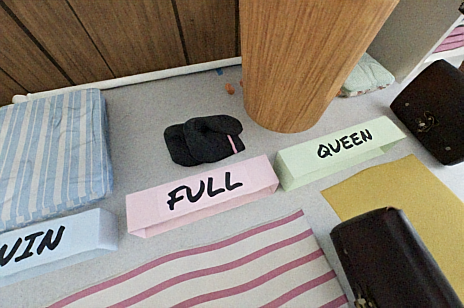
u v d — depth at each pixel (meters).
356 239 0.243
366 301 0.240
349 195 0.360
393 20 0.506
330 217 0.338
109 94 0.475
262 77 0.324
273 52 0.275
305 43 0.247
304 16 0.221
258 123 0.437
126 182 0.358
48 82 0.454
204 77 0.522
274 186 0.335
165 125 0.431
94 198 0.312
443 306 0.169
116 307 0.262
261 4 0.236
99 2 0.371
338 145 0.342
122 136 0.411
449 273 0.299
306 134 0.432
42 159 0.332
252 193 0.354
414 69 0.499
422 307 0.179
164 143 0.405
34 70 0.425
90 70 0.465
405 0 0.468
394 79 0.498
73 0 0.356
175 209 0.279
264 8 0.237
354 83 0.477
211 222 0.326
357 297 0.257
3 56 0.387
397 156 0.411
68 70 0.448
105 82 0.462
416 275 0.185
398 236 0.201
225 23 0.481
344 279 0.290
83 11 0.373
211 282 0.281
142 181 0.360
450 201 0.361
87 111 0.392
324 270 0.294
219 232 0.318
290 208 0.343
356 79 0.485
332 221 0.334
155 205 0.281
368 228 0.227
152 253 0.299
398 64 0.527
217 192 0.294
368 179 0.378
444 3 0.405
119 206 0.334
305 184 0.368
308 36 0.238
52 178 0.314
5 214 0.283
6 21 0.348
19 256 0.246
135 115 0.443
